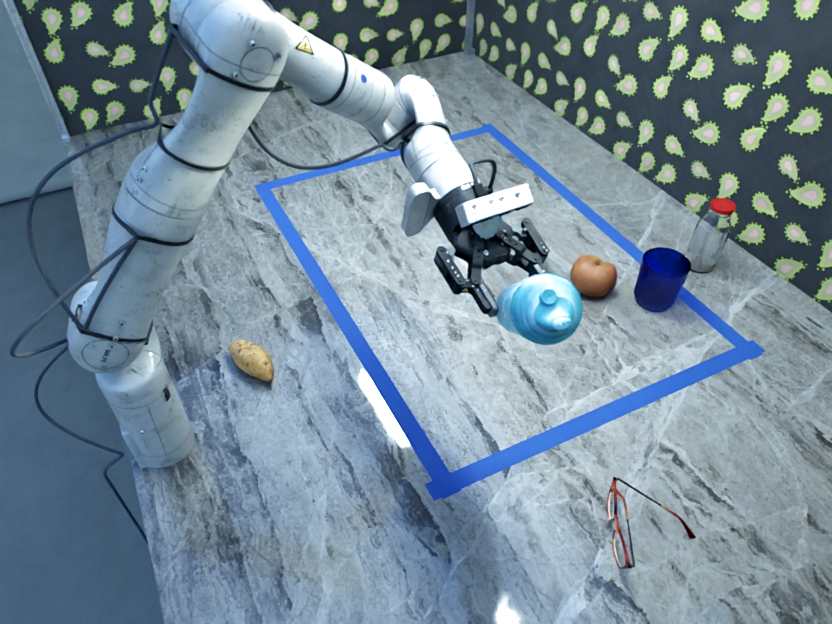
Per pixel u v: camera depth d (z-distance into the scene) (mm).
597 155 1666
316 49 723
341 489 981
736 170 1341
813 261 1247
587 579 880
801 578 879
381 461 1015
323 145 1712
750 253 1376
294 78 733
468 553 907
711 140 1374
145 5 1634
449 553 907
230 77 605
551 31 1736
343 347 1190
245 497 972
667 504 959
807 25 1114
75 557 1754
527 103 1874
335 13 1867
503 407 1089
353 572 889
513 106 1862
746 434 1047
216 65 593
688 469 1001
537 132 1753
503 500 966
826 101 1126
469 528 934
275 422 1070
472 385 1124
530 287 655
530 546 914
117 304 756
